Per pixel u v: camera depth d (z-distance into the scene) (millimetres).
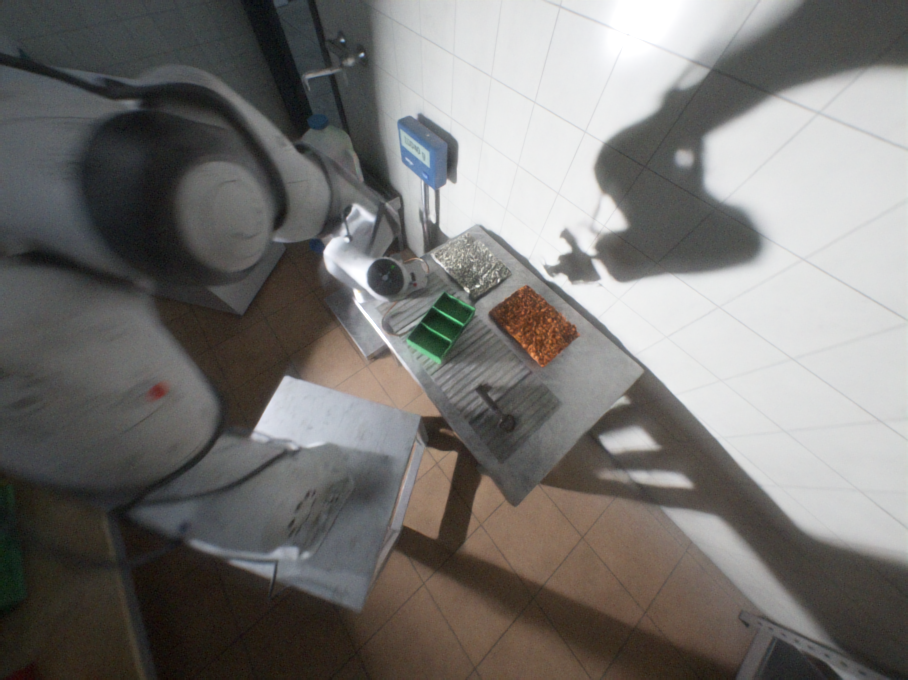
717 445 785
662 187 546
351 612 1027
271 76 2033
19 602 848
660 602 1059
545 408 758
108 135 136
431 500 1190
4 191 138
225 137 193
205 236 162
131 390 188
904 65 308
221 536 283
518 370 805
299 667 961
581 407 764
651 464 1074
